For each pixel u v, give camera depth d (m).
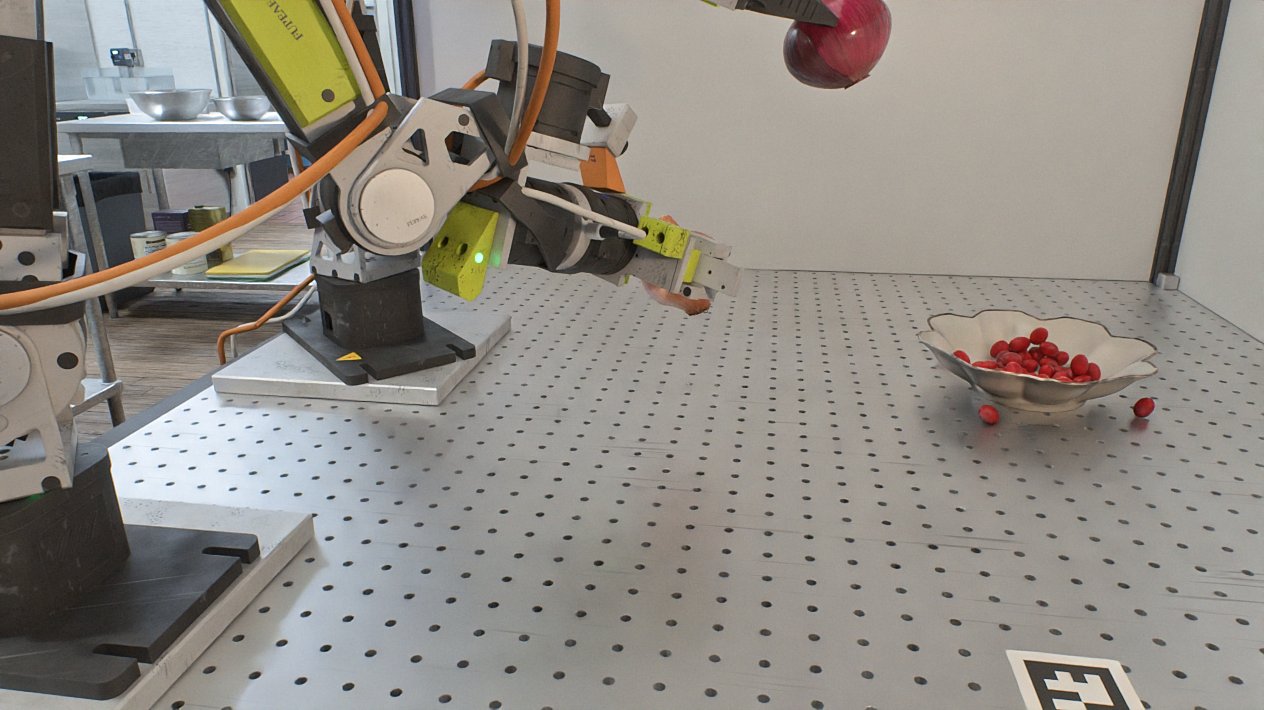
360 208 0.457
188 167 3.787
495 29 1.150
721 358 0.867
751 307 1.026
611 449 0.671
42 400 0.412
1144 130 1.053
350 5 0.696
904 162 1.115
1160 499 0.587
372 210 0.460
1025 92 1.062
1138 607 0.476
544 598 0.491
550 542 0.547
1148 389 0.771
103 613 0.439
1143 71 1.032
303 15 0.421
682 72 1.126
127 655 0.418
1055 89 1.055
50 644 0.417
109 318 4.070
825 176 1.138
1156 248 1.092
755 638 0.456
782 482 0.617
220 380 0.786
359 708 0.411
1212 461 0.639
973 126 1.086
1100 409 0.731
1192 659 0.436
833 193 1.144
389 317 0.828
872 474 0.627
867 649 0.446
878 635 0.457
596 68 0.518
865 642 0.455
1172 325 0.941
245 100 3.621
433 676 0.432
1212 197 0.997
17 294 0.300
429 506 0.594
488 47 1.159
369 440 0.692
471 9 1.147
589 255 0.567
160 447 0.685
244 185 6.149
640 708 0.409
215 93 5.945
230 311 4.152
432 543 0.547
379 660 0.443
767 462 0.649
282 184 6.598
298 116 0.435
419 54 1.179
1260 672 0.426
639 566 0.523
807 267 1.183
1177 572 0.507
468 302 1.061
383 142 0.462
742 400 0.759
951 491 0.605
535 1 1.129
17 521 0.411
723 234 1.188
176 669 0.428
